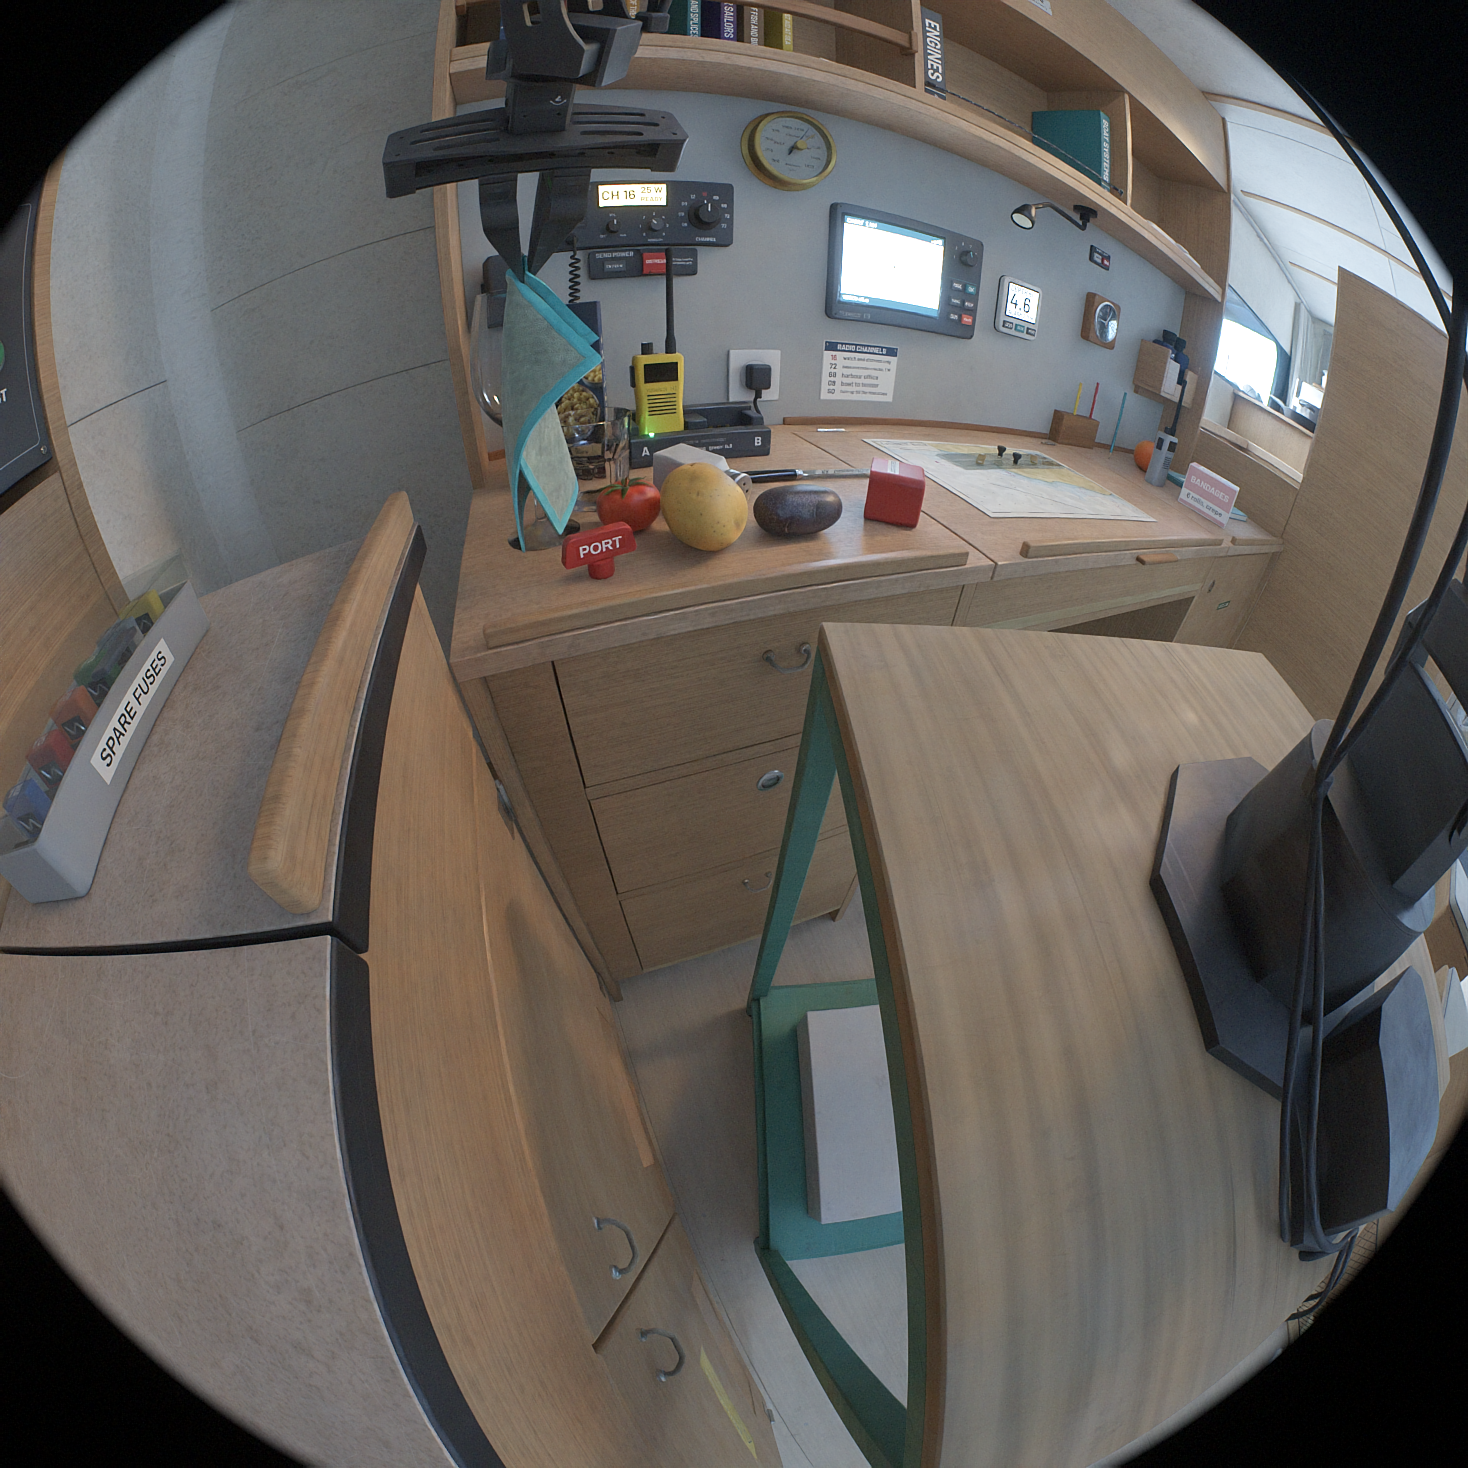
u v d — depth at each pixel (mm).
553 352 254
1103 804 208
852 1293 466
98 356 209
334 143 296
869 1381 105
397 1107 103
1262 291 783
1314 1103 55
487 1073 181
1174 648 307
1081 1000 144
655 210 481
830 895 886
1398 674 57
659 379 551
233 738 138
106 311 185
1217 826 181
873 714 253
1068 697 264
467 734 350
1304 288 685
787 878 478
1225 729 243
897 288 634
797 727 532
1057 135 435
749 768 551
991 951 164
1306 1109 66
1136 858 185
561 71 91
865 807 219
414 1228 75
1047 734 243
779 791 599
